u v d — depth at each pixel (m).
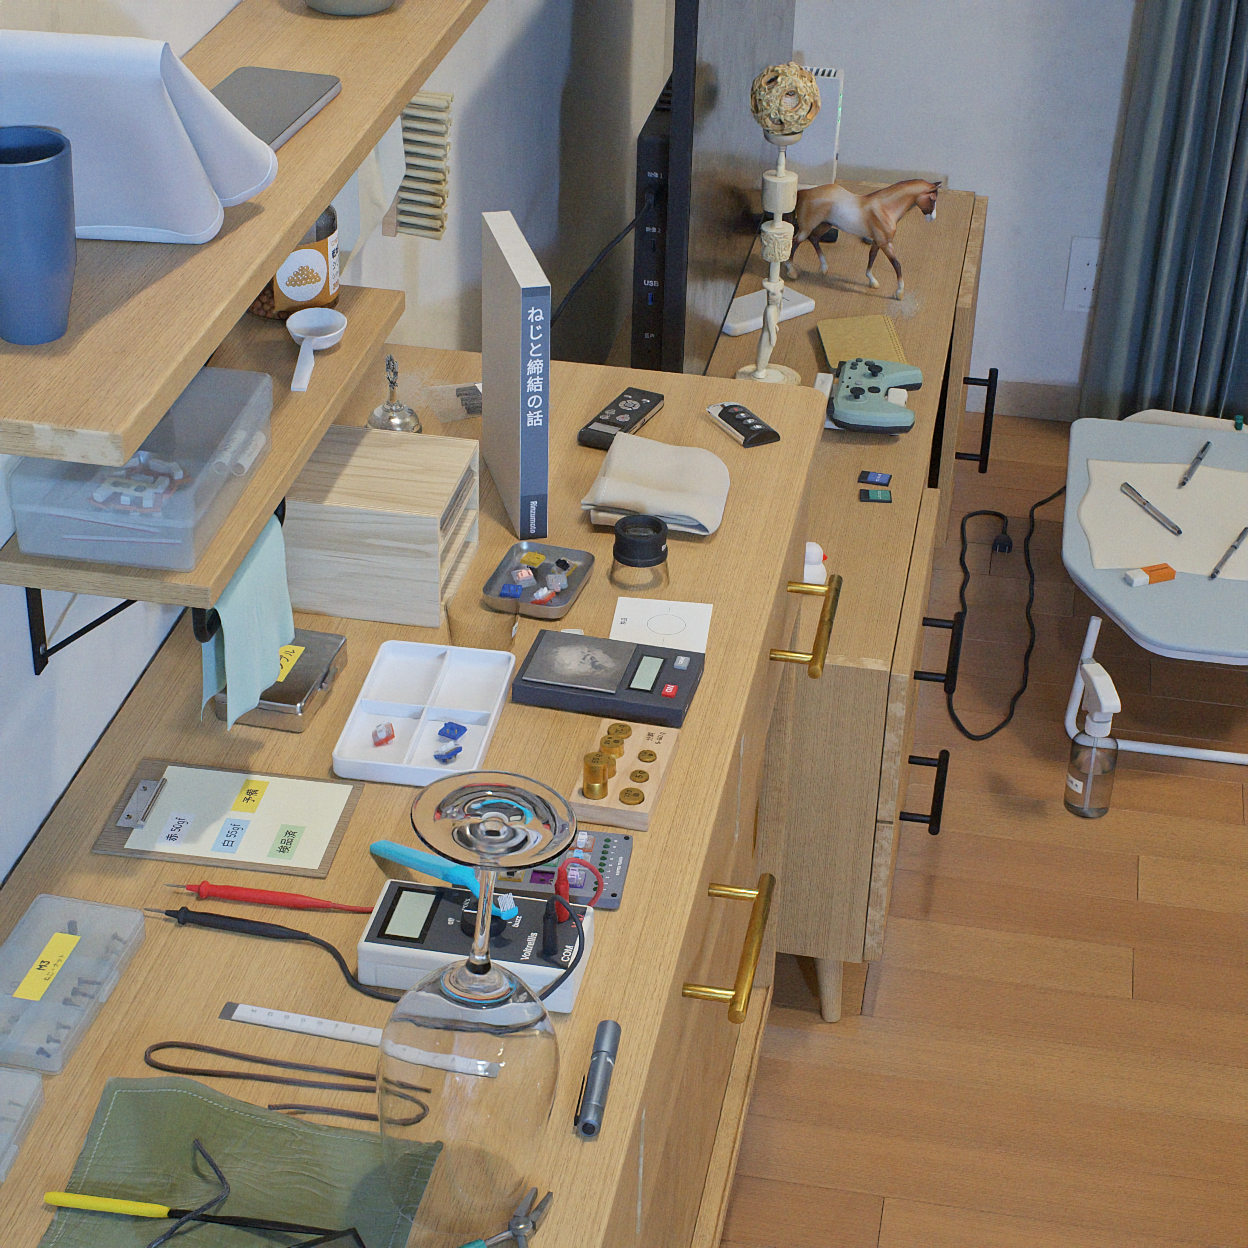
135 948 1.483
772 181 2.802
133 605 1.718
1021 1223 2.424
